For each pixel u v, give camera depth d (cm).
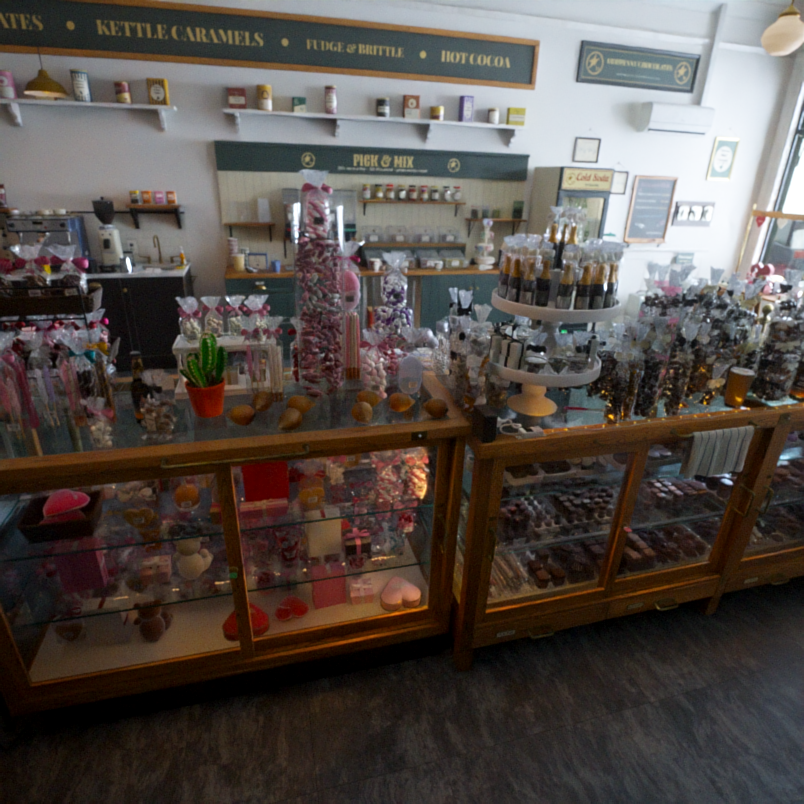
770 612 226.5
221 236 503.3
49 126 433.4
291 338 505.6
